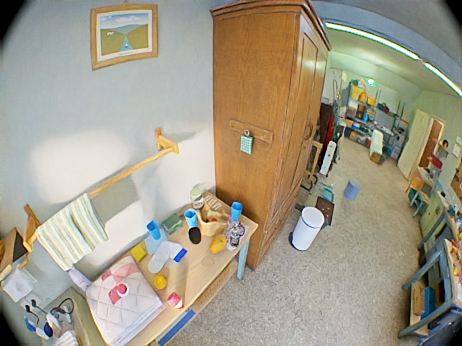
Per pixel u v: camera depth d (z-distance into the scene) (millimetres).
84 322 336
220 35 680
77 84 320
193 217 880
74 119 360
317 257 1572
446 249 422
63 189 382
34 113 198
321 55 880
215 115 960
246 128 838
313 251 1639
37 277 232
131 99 537
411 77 1978
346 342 765
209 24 656
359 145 4455
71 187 415
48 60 173
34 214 258
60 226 295
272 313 1137
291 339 924
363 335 751
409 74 1907
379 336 655
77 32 220
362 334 764
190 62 691
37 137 236
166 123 733
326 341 838
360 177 2893
